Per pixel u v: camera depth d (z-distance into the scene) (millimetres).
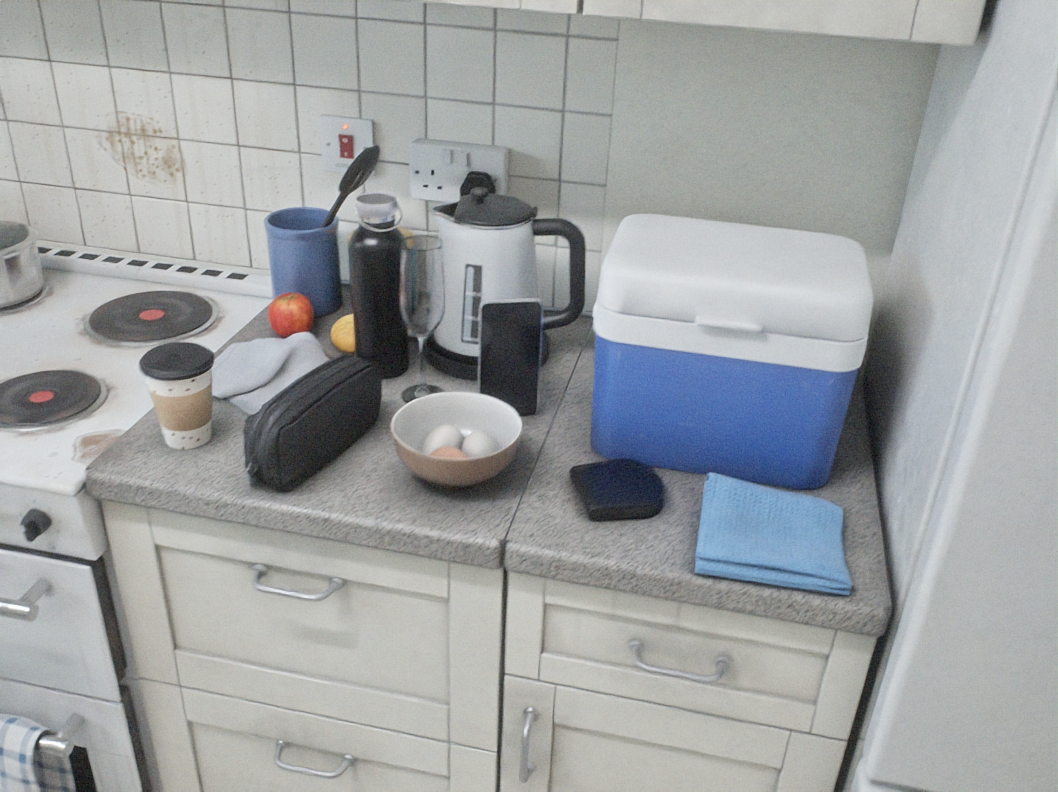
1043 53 791
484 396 1195
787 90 1347
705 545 1040
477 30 1399
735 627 1066
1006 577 903
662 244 1155
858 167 1375
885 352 1317
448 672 1204
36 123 1627
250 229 1632
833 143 1367
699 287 1073
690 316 1089
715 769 1184
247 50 1487
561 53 1389
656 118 1403
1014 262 786
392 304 1311
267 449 1084
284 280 1486
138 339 1456
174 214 1650
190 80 1530
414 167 1482
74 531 1189
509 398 1272
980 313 866
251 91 1517
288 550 1156
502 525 1088
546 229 1336
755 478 1175
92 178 1652
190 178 1611
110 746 1364
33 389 1318
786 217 1430
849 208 1404
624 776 1224
